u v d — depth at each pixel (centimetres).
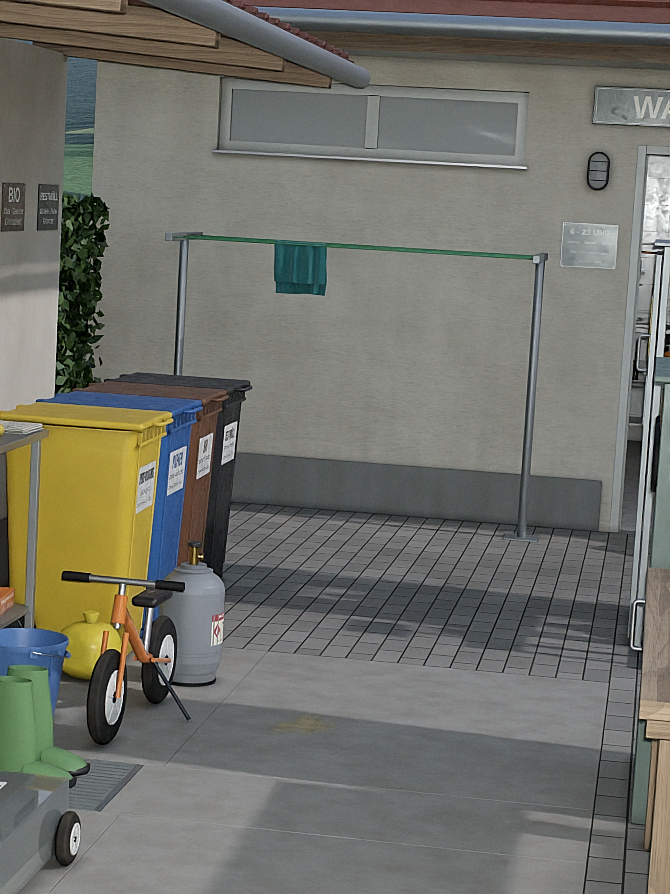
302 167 1123.3
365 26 1045.0
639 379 1562.8
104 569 740.9
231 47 782.8
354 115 1124.4
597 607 906.4
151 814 573.3
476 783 622.1
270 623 834.1
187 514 836.9
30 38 795.0
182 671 719.9
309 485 1141.3
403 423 1130.3
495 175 1106.8
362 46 1060.7
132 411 766.9
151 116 1133.6
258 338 1138.0
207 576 721.2
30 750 590.2
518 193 1105.9
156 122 1133.6
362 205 1120.3
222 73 895.8
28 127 864.9
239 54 782.6
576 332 1109.3
